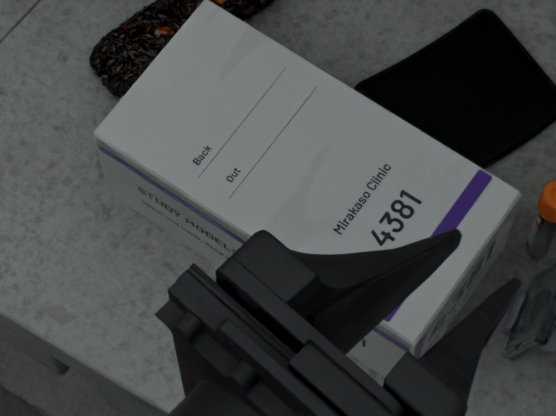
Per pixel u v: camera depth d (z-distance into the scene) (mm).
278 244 406
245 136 801
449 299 766
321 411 387
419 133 800
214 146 799
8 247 864
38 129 894
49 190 878
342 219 781
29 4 928
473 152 879
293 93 811
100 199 875
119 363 836
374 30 916
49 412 1575
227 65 818
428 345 803
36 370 1593
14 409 1752
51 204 875
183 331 405
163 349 839
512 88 894
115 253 862
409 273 480
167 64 819
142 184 821
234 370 401
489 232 777
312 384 391
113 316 847
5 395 1758
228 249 819
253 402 403
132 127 804
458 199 784
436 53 903
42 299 852
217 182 791
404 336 756
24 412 1750
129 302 850
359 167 793
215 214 785
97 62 894
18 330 863
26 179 881
